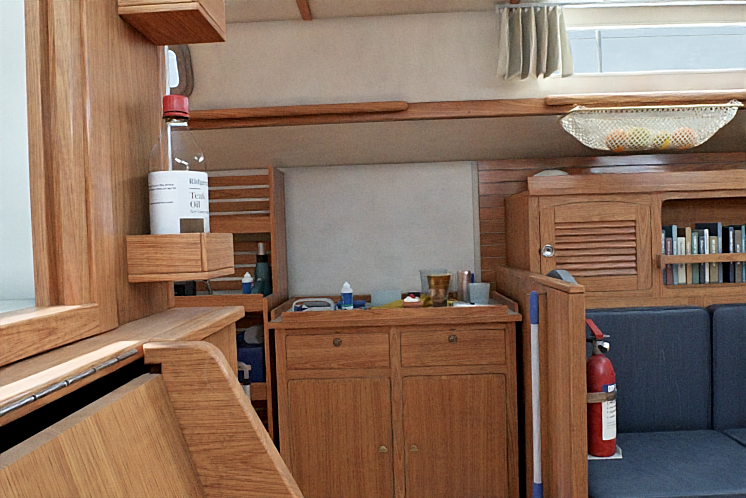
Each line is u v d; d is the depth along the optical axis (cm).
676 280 198.0
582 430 139.6
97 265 58.1
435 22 180.9
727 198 214.9
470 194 238.8
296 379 194.8
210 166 235.4
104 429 40.6
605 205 195.9
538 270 197.2
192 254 66.7
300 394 194.8
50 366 43.2
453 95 187.7
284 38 183.3
